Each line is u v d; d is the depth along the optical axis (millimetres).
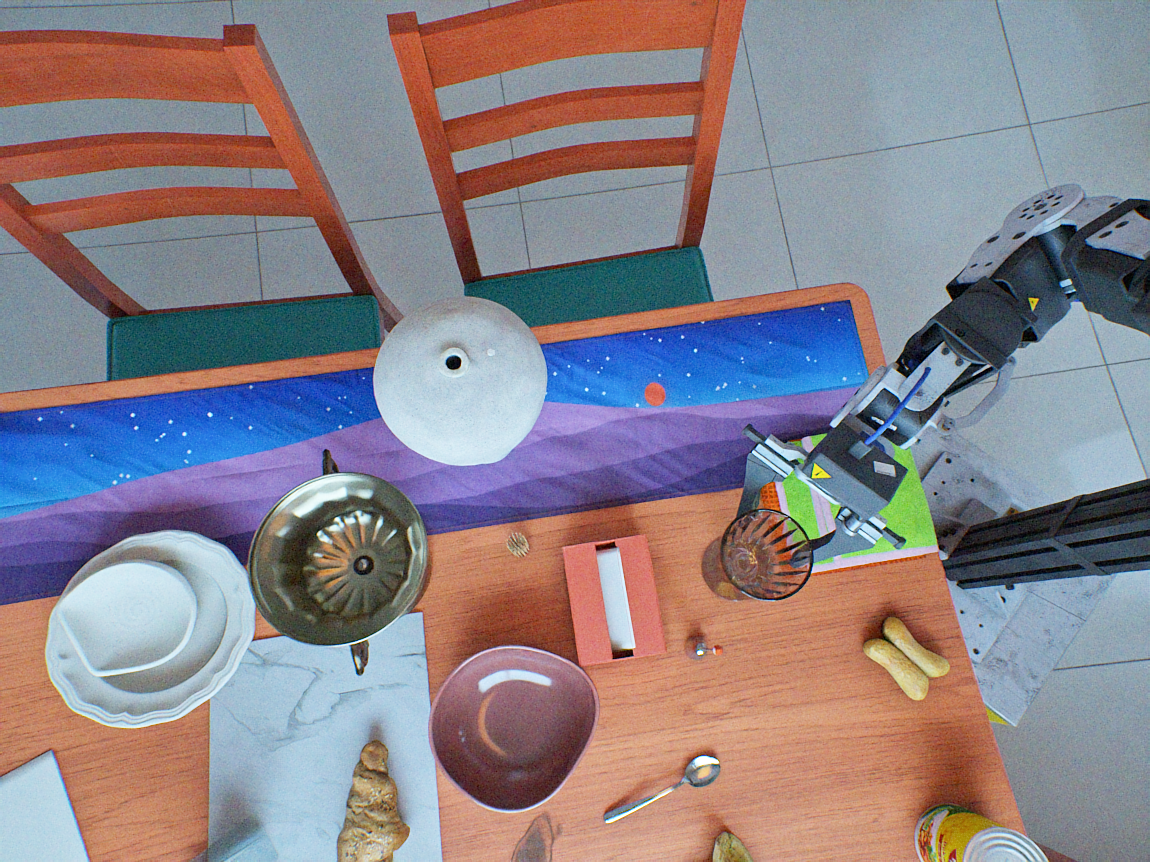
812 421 948
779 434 943
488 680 854
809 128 1910
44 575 891
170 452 926
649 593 837
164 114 1886
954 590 1169
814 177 1879
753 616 891
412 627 880
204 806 838
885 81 1942
